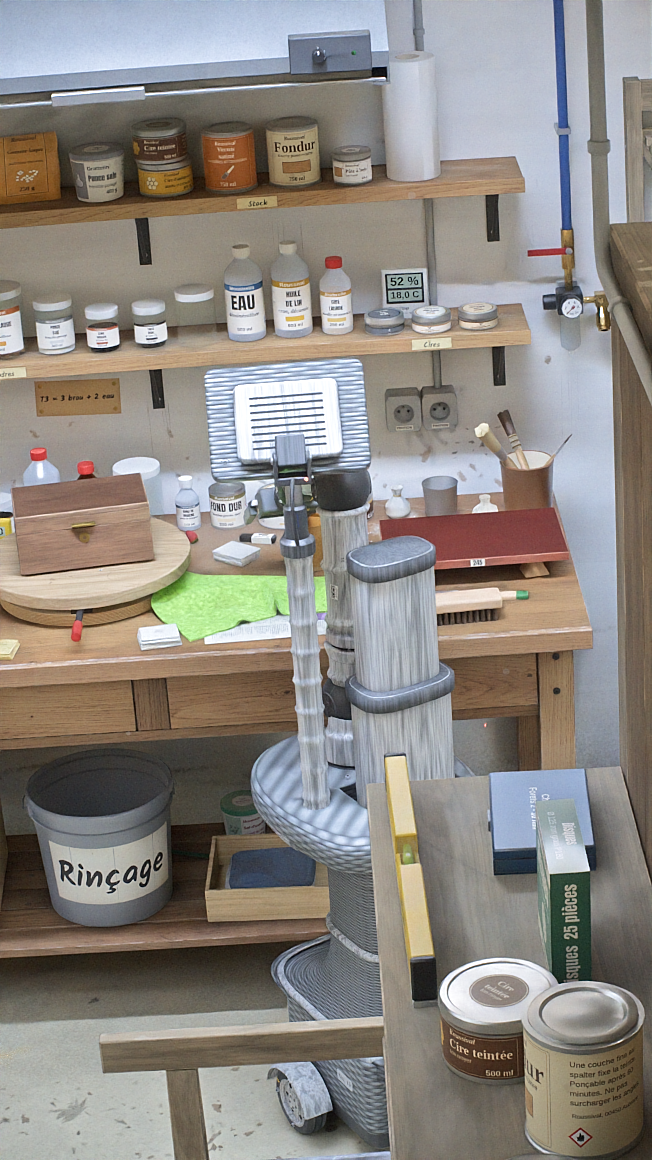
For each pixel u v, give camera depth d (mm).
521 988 2156
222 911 4918
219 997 5041
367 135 4836
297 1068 4551
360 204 4892
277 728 4627
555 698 4605
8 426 5059
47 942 4892
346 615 4320
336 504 4252
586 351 5024
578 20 4753
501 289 4968
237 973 5119
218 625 4597
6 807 5409
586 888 2202
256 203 4684
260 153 4846
